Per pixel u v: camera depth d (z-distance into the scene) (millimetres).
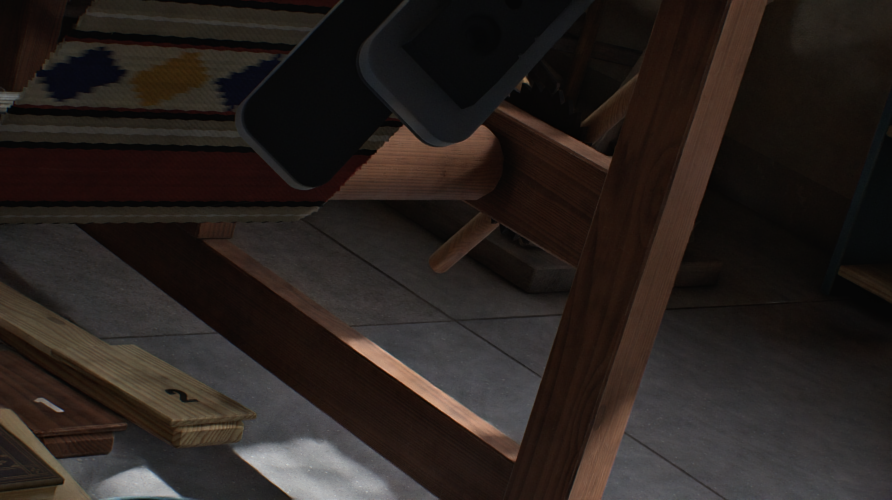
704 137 2270
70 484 1253
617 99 2450
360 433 2628
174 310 3116
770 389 3536
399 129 2327
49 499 1215
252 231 3547
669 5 2262
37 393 2081
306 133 412
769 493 3099
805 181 4518
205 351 3002
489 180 2413
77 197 2002
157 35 1813
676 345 3613
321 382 2678
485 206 2471
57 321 2361
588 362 2349
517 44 338
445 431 2521
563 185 2384
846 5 4436
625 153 2308
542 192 2407
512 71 345
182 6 1785
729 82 2260
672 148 2262
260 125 408
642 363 2364
